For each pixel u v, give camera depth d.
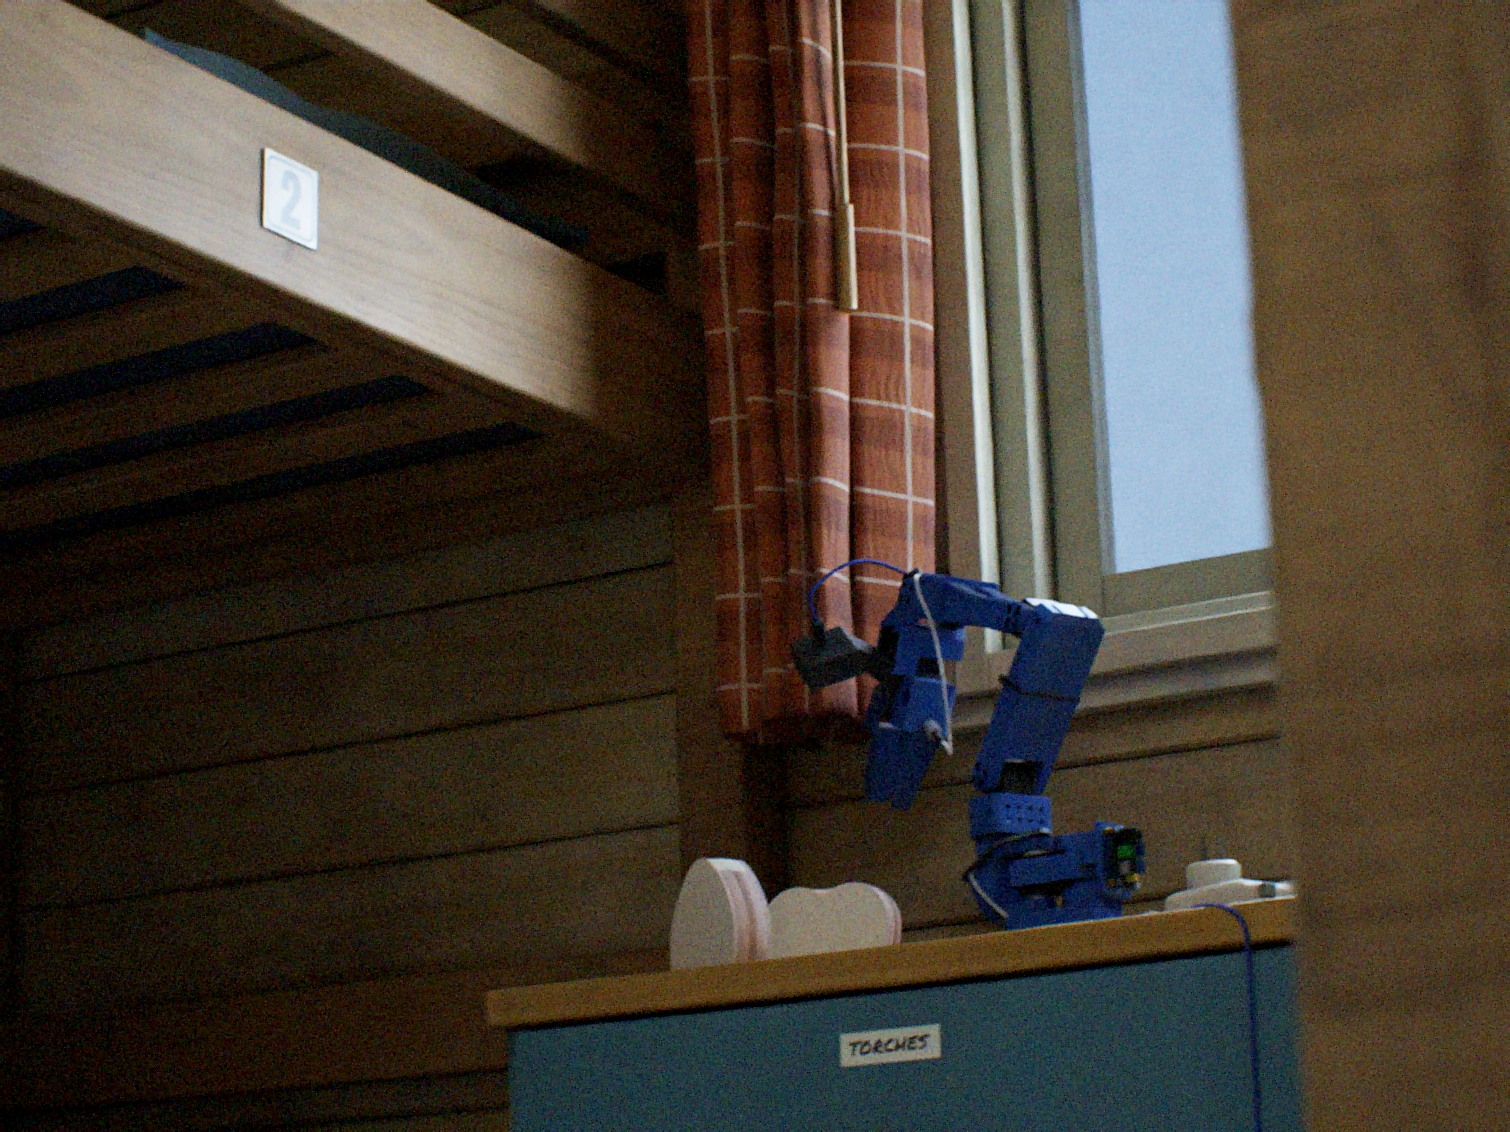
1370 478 0.463
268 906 3.156
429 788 3.089
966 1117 2.218
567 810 3.006
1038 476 2.855
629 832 2.970
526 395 2.675
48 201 2.230
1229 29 0.491
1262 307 0.478
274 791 3.181
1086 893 2.372
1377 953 0.448
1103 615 2.816
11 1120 3.268
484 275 2.645
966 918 2.784
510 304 2.671
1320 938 0.453
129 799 3.273
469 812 3.060
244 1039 3.064
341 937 3.105
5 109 2.182
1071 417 2.870
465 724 3.090
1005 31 2.948
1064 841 2.387
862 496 2.752
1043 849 2.406
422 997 2.971
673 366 2.874
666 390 2.858
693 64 2.871
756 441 2.742
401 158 2.819
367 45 2.556
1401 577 0.457
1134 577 2.808
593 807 2.993
